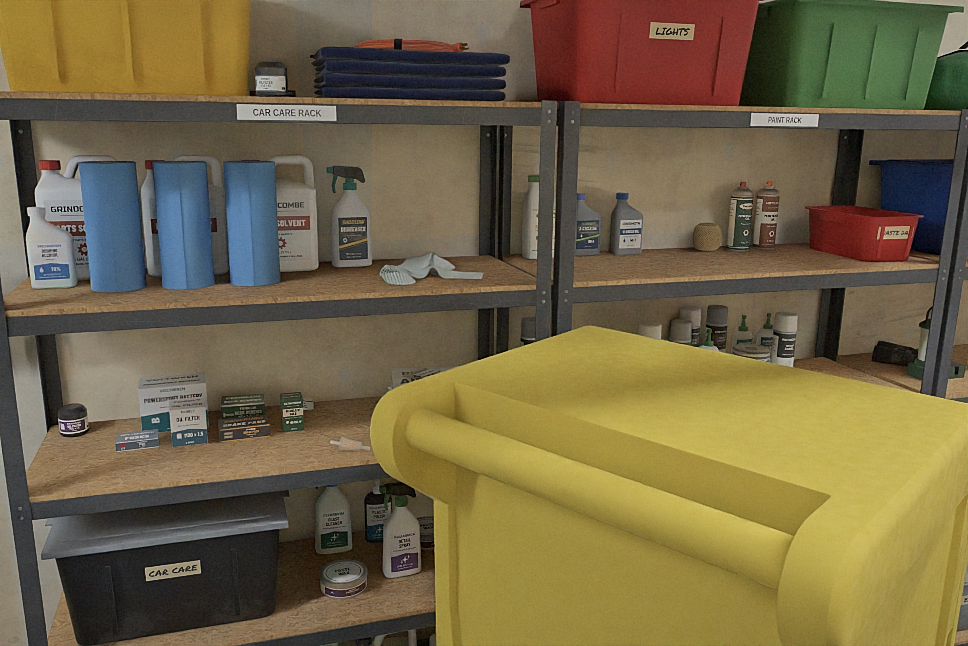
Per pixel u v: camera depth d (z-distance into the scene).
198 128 2.092
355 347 2.350
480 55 1.843
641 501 1.113
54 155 2.007
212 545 1.925
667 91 2.029
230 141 2.122
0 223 2.005
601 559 1.329
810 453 1.173
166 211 1.817
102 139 2.031
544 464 1.224
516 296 1.953
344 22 2.139
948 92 2.469
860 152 2.661
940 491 1.180
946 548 1.366
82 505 1.758
